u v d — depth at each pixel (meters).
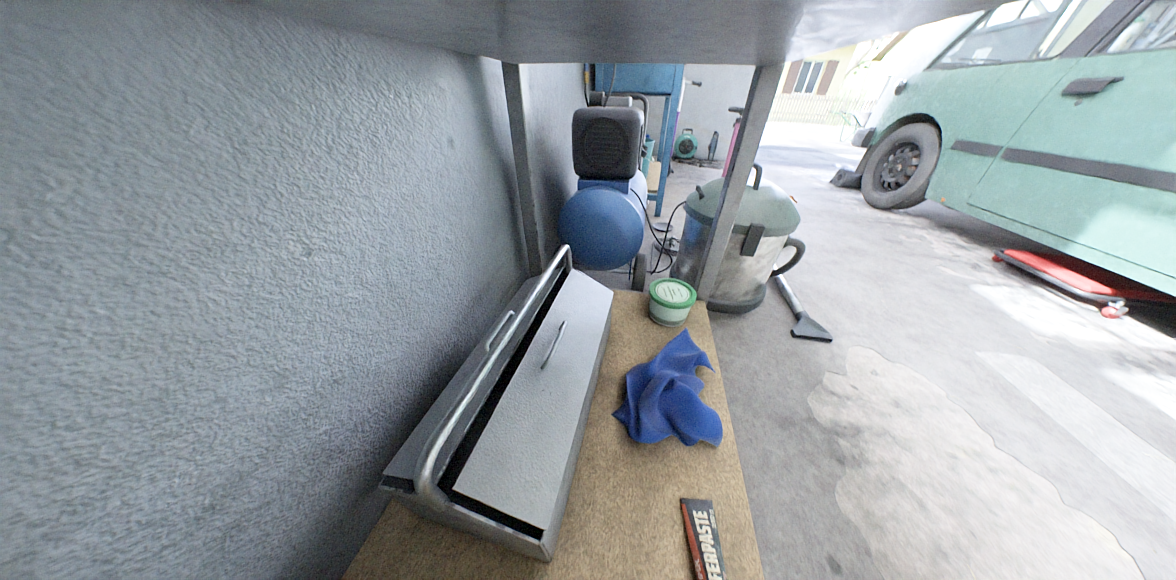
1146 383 0.712
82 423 0.158
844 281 1.138
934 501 0.497
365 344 0.353
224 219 0.212
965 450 0.574
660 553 0.332
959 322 0.927
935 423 0.625
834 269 1.219
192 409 0.205
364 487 0.372
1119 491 0.500
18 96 0.129
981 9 0.149
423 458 0.216
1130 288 0.958
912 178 1.689
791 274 1.177
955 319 0.941
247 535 0.246
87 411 0.159
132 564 0.181
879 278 1.162
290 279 0.263
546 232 1.019
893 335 0.872
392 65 0.336
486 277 0.643
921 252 1.383
